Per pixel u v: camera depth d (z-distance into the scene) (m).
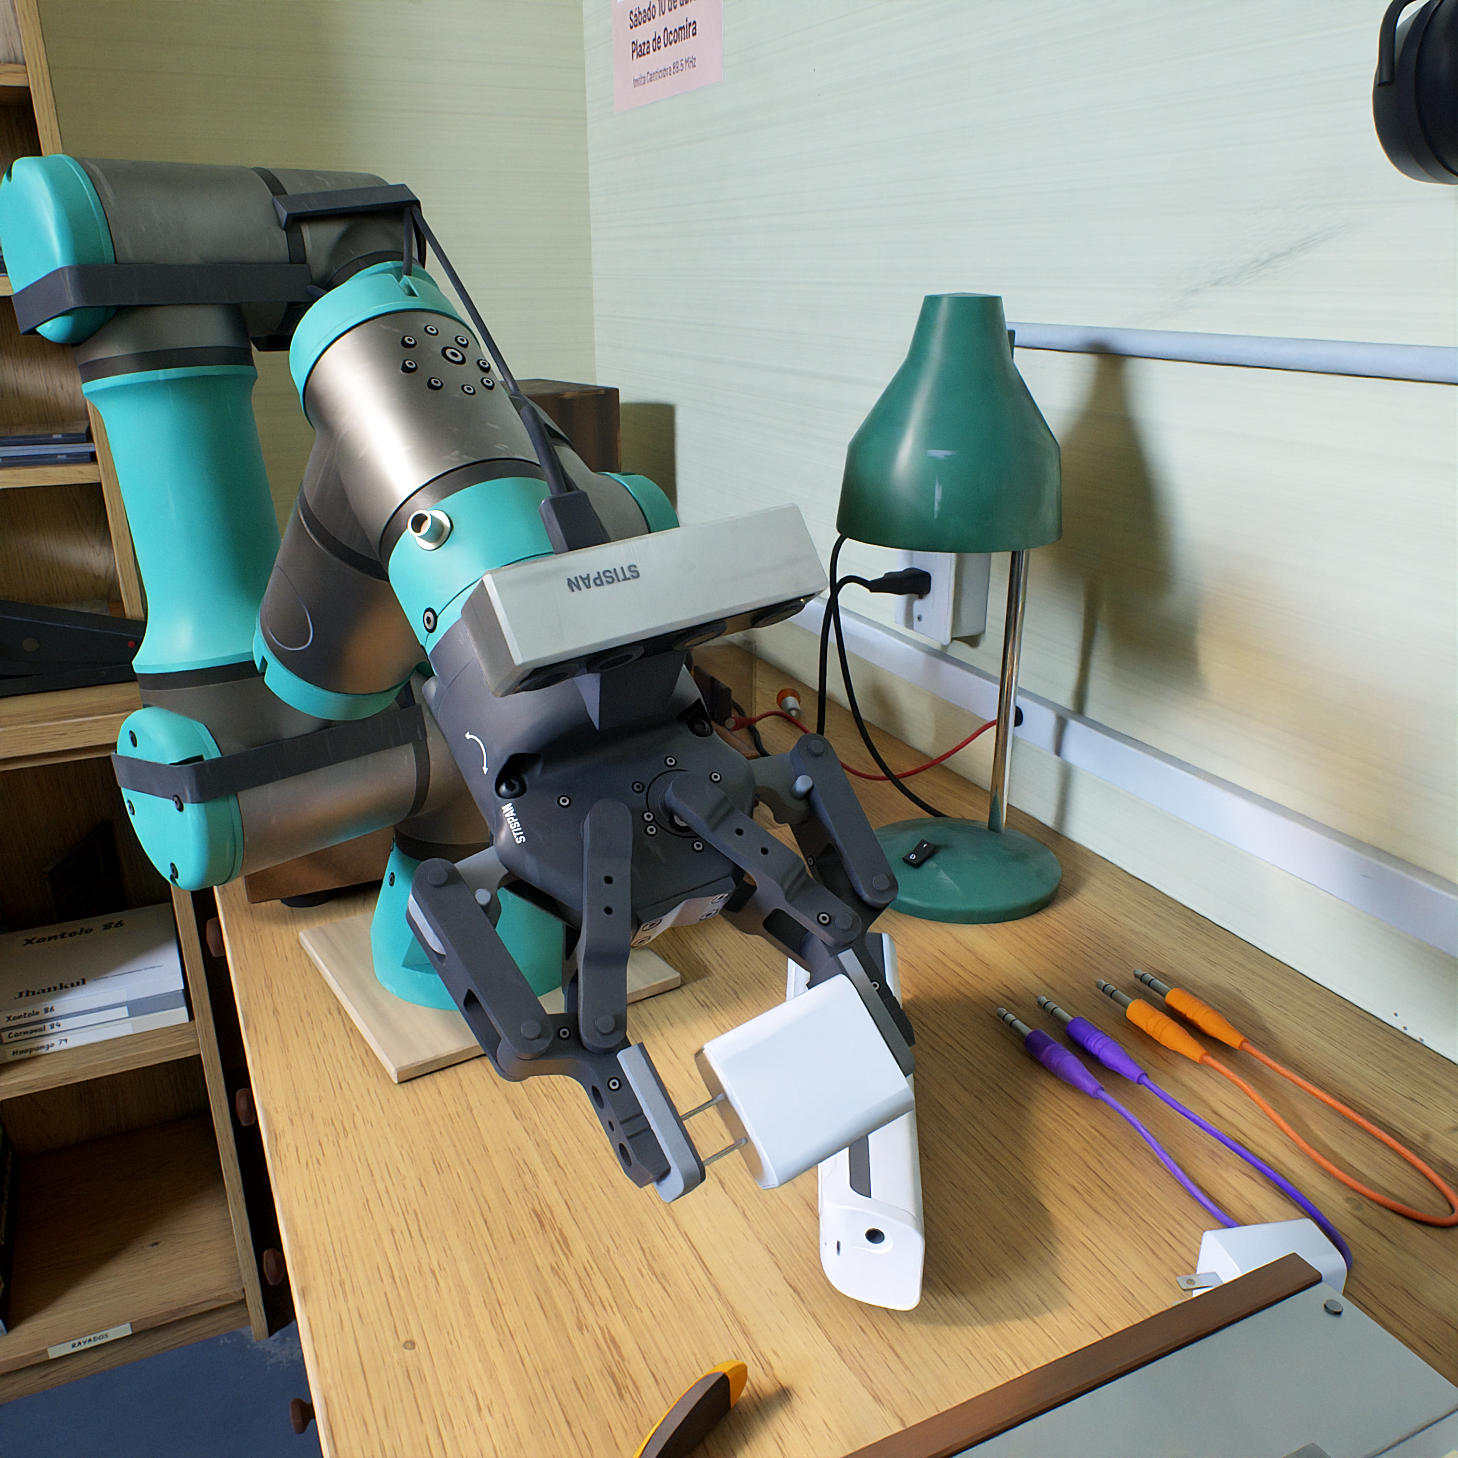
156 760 0.561
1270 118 0.675
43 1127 1.693
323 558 0.432
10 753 1.156
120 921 1.486
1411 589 0.643
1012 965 0.752
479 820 0.671
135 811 0.599
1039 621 0.917
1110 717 0.864
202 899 1.689
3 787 1.529
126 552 1.332
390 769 0.614
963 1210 0.557
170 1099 1.757
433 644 0.375
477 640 0.301
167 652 0.561
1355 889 0.683
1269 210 0.684
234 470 0.561
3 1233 1.507
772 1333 0.493
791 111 1.120
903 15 0.951
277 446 1.539
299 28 1.403
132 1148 1.708
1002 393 0.695
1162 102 0.739
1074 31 0.794
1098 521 0.844
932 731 1.069
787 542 0.322
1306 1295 0.399
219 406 0.554
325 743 0.585
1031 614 0.924
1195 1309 0.392
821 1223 0.500
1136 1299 0.509
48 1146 1.705
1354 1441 0.350
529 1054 0.311
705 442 1.395
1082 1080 0.630
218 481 0.556
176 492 0.550
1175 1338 0.381
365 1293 0.513
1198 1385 0.367
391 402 0.389
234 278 0.546
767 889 0.356
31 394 1.405
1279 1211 0.556
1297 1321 0.390
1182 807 0.792
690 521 1.467
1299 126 0.660
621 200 1.504
